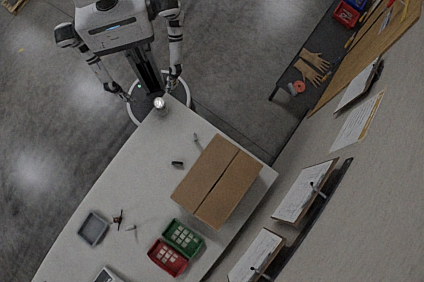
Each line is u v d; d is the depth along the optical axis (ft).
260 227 3.979
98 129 7.963
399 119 1.843
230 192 4.001
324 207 2.288
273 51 8.454
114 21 3.130
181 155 4.835
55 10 8.911
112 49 3.732
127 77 8.281
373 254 1.193
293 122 8.002
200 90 8.188
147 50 5.170
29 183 7.630
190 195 3.993
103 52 3.746
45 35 8.678
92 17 3.047
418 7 2.299
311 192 2.441
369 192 1.693
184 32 8.584
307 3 8.880
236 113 8.051
